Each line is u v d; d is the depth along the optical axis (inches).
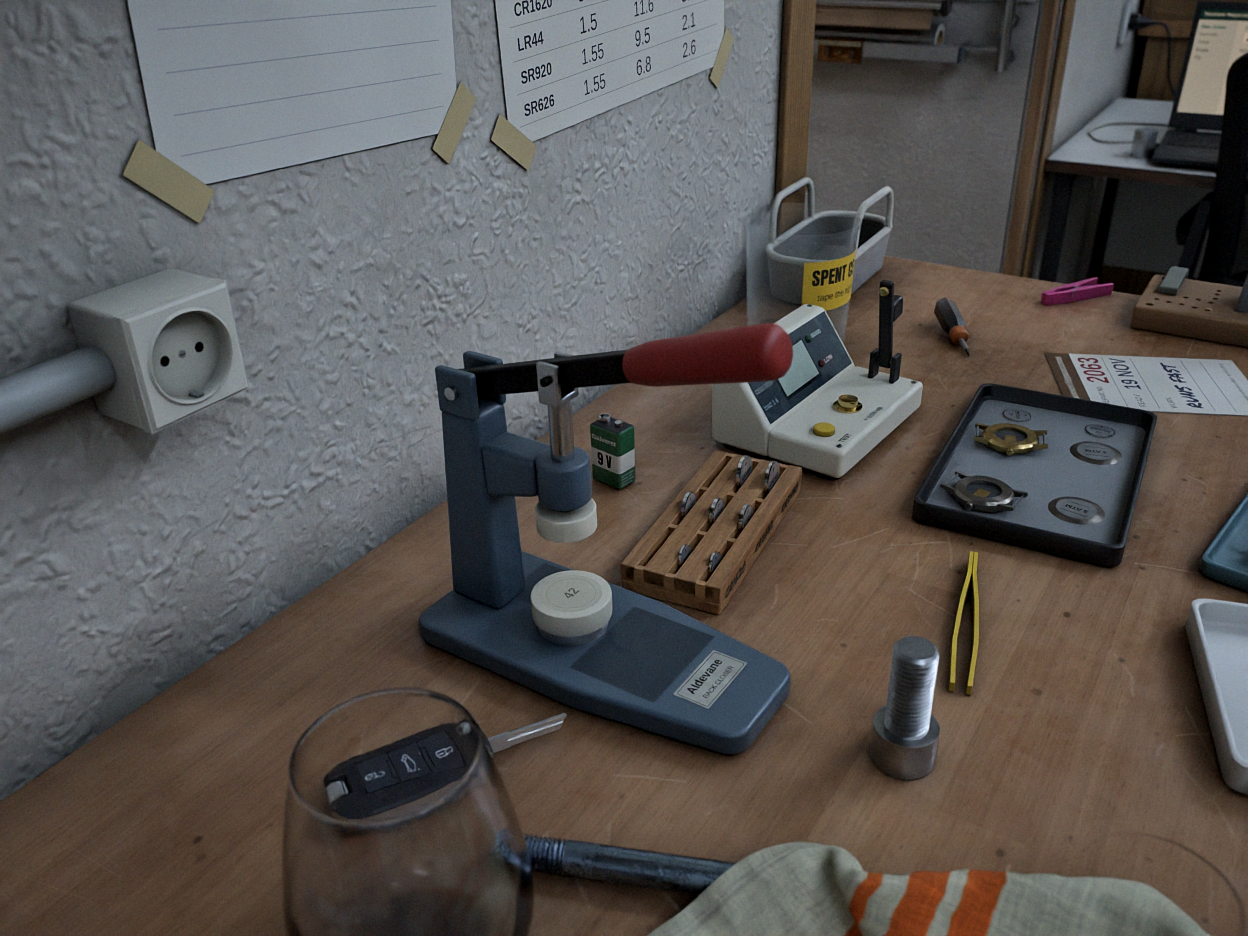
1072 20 75.97
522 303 29.91
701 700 20.45
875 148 84.04
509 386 20.44
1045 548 25.45
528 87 27.77
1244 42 80.34
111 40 18.25
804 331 31.57
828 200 88.00
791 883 16.49
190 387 19.66
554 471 20.28
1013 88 76.76
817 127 85.87
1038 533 25.36
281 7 20.88
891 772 19.41
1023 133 77.69
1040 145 78.65
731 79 36.89
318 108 22.23
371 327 25.16
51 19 17.33
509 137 27.60
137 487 20.84
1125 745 20.02
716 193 38.00
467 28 25.42
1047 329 37.66
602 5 29.59
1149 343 36.36
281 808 19.19
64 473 19.47
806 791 19.23
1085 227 103.08
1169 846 17.96
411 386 26.85
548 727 20.40
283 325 22.92
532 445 21.22
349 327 24.56
